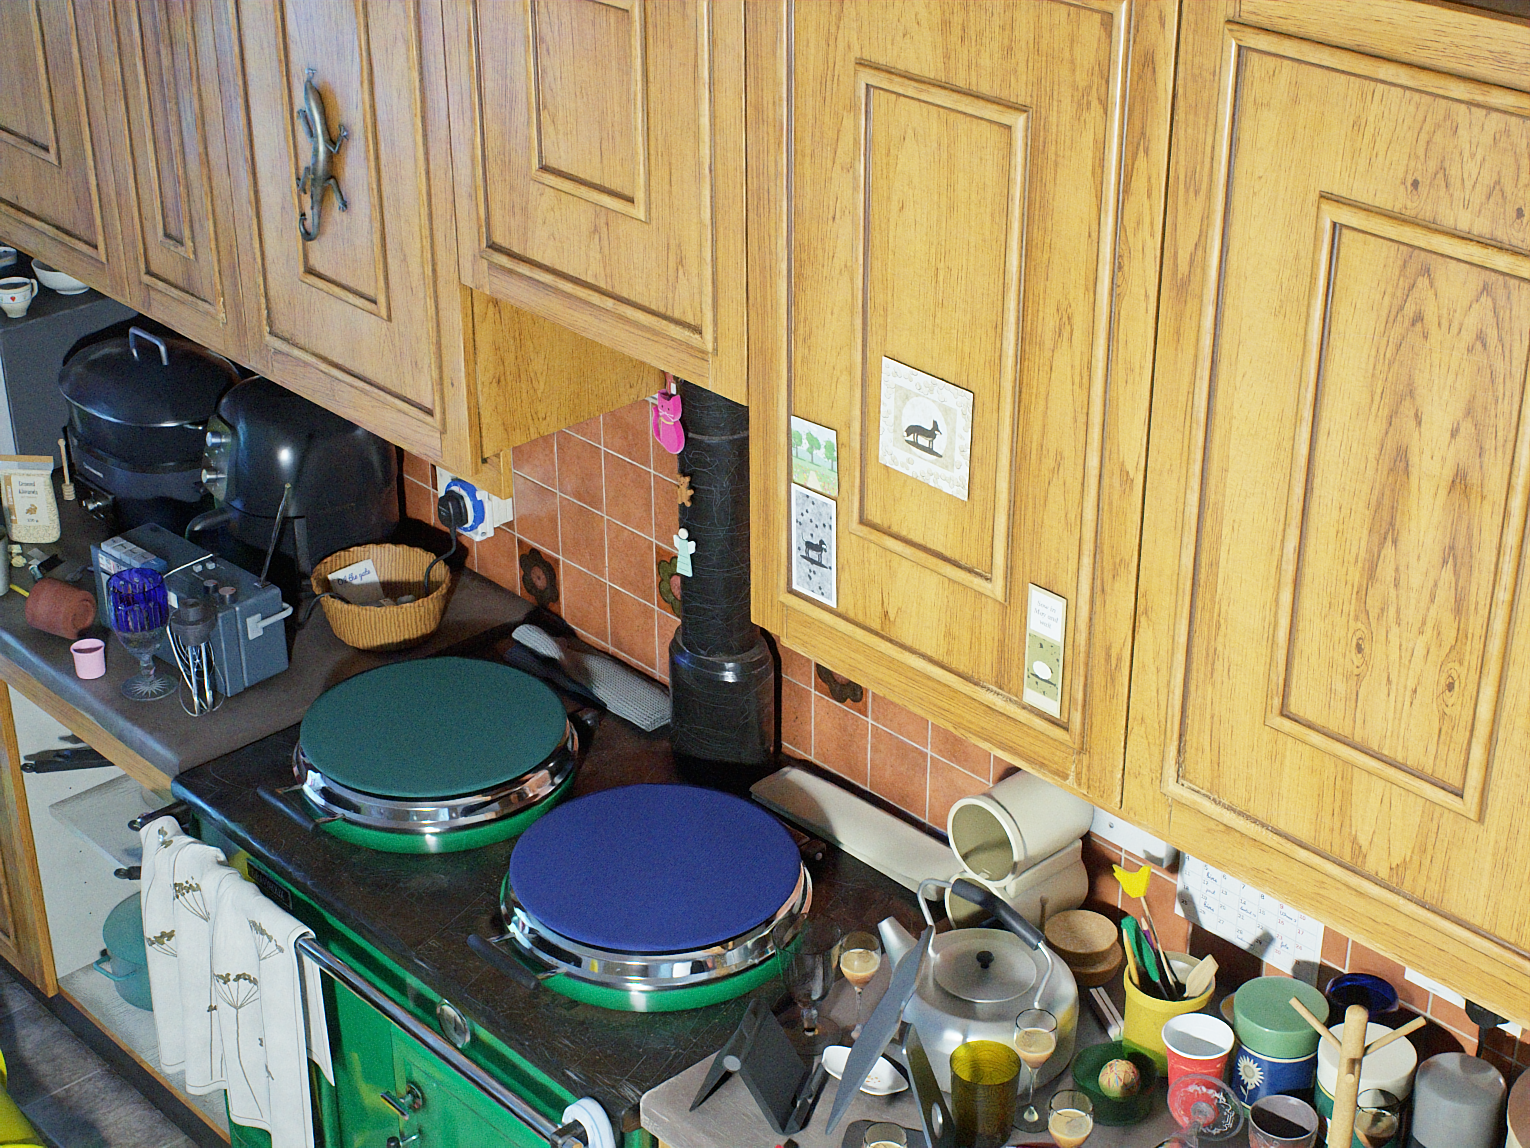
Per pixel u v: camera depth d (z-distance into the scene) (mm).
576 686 3753
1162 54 2247
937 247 2541
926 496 2678
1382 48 2076
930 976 2938
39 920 4287
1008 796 3057
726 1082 2931
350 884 3319
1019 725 2686
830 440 2758
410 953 3187
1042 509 2553
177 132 3611
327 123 3315
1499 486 2133
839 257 2656
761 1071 2845
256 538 3921
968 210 2492
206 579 3740
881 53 2510
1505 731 2212
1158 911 3125
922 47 2466
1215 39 2198
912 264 2577
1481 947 2302
